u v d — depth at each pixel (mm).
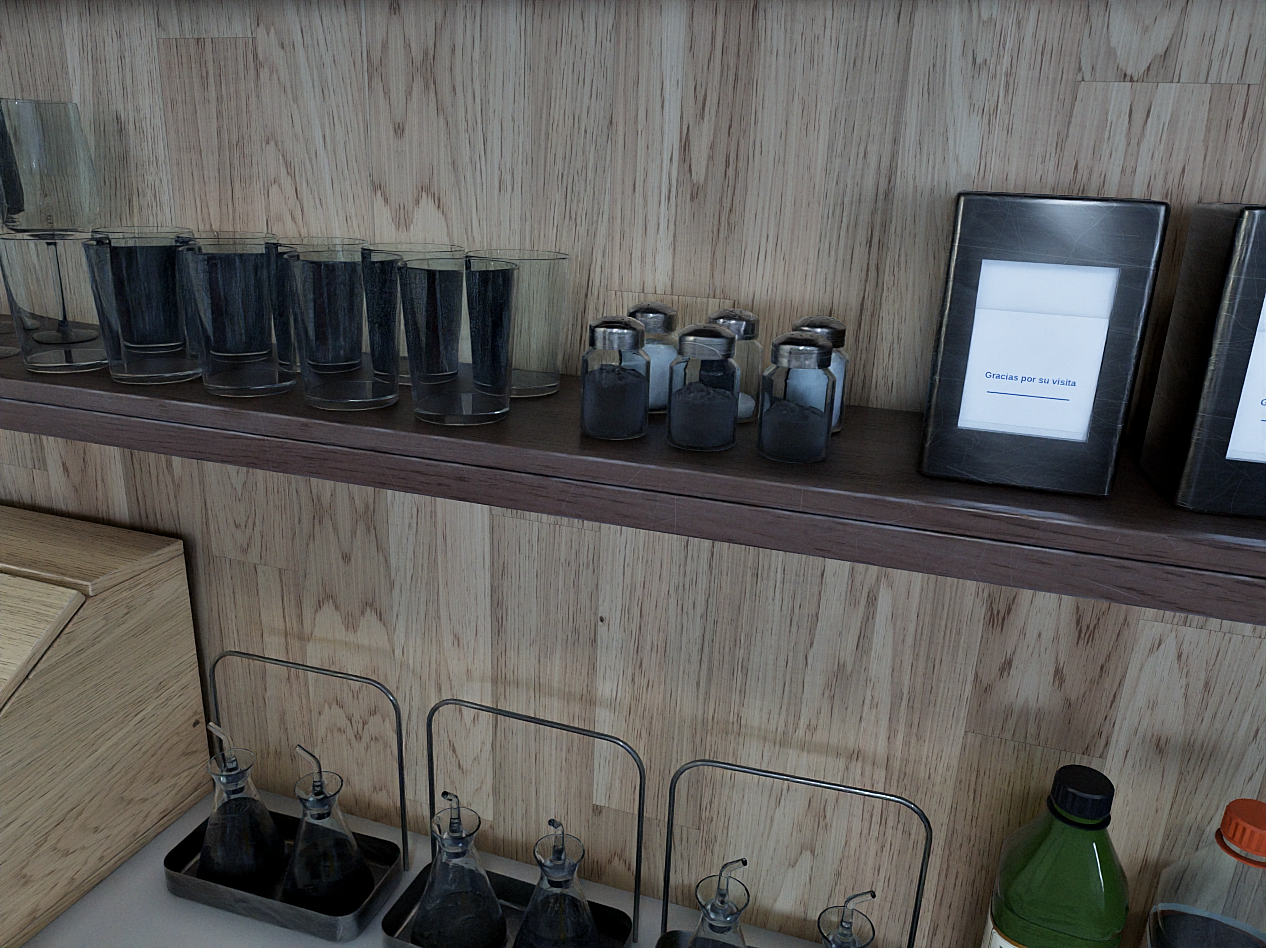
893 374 659
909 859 767
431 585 841
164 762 913
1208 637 643
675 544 752
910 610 705
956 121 601
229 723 977
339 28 716
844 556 455
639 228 687
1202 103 556
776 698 763
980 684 705
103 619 819
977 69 588
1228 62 546
